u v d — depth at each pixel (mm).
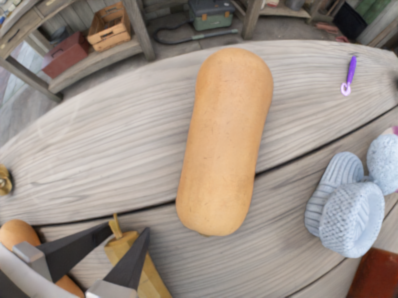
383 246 101
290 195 125
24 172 128
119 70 1123
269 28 1226
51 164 131
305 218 116
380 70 164
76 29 975
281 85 147
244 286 107
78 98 147
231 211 81
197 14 990
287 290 104
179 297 105
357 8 891
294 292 105
